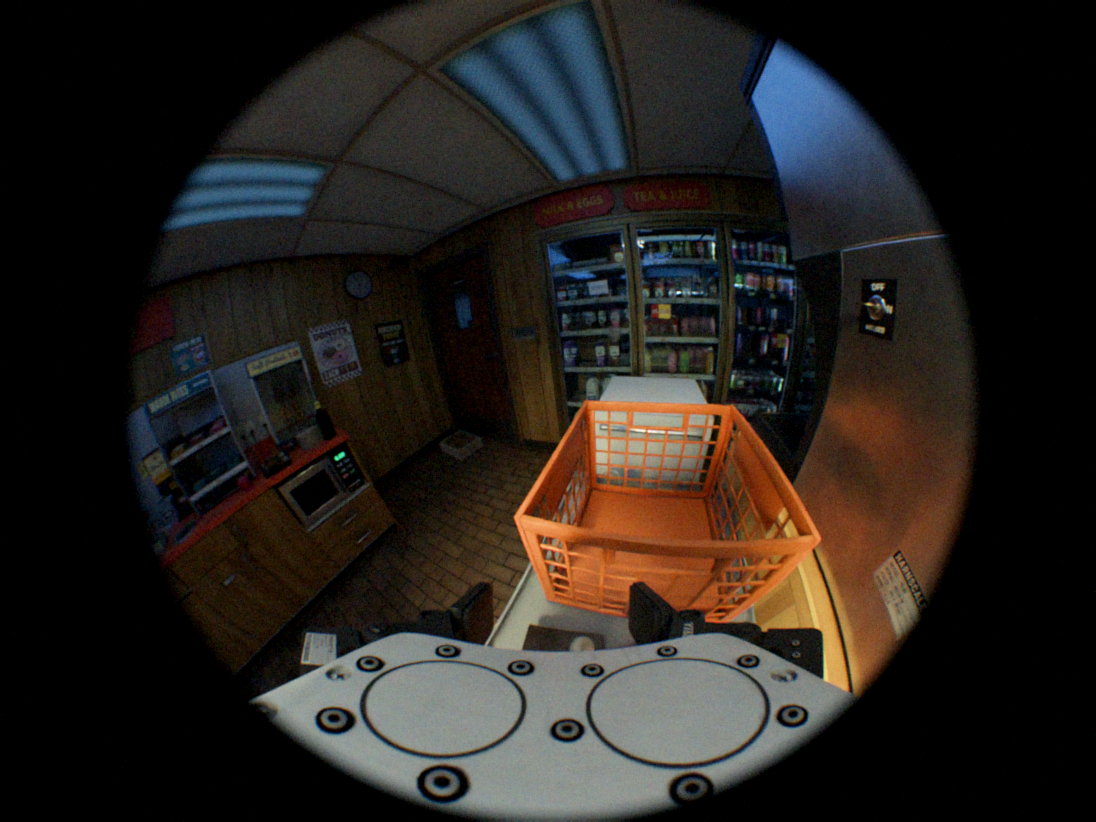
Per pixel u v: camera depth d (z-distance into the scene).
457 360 2.392
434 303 2.205
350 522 0.989
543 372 1.965
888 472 0.069
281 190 0.311
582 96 0.401
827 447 0.182
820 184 0.090
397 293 1.920
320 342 1.264
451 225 1.551
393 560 1.096
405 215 1.140
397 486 1.860
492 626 0.081
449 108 0.381
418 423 2.330
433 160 0.684
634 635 0.070
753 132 0.357
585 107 0.466
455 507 1.609
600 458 1.215
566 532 0.198
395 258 1.686
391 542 1.238
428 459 2.301
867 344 0.106
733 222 0.932
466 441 2.380
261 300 0.726
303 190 0.411
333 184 0.511
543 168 0.952
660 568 0.185
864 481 0.102
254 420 0.770
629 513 0.490
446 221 1.449
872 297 0.083
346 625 0.581
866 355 0.110
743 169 0.672
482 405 2.511
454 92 0.305
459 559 1.160
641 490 0.534
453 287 2.035
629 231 1.283
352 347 1.555
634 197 1.121
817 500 0.182
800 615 0.106
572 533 0.196
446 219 1.414
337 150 0.333
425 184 0.866
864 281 0.089
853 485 0.119
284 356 0.791
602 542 0.187
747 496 0.268
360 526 1.049
